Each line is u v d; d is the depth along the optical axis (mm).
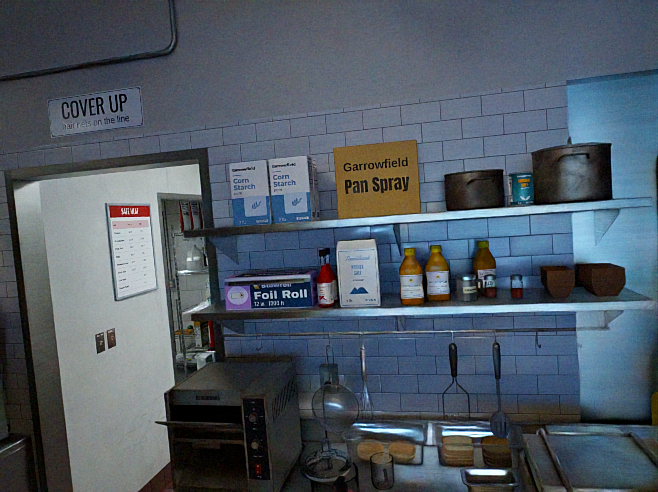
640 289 1743
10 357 2387
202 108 2062
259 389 1568
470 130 1829
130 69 2123
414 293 1646
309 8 1928
